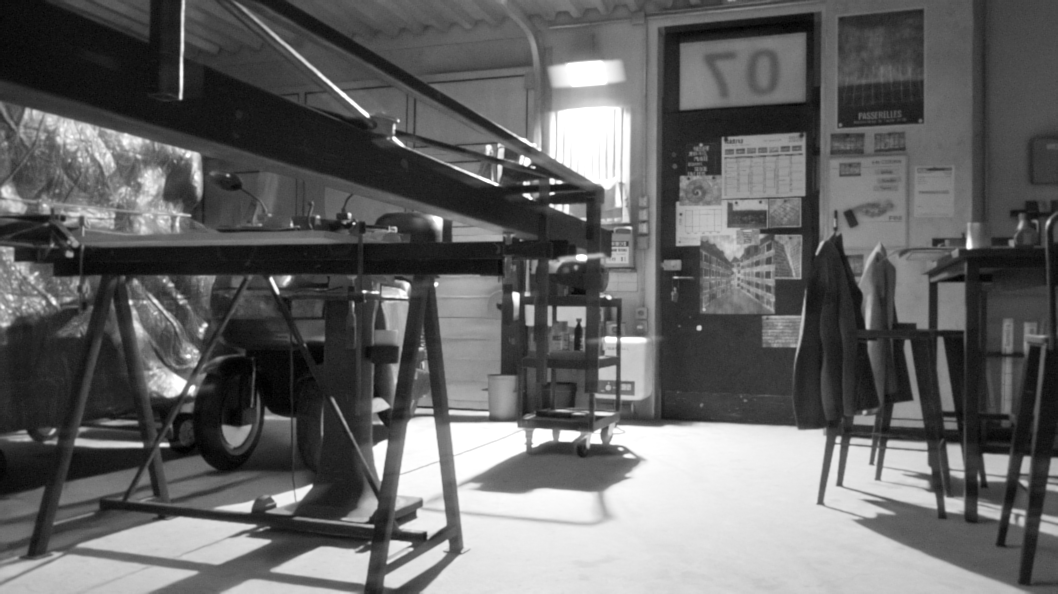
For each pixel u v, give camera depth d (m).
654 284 5.870
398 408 2.189
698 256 5.791
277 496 3.257
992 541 2.745
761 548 2.620
